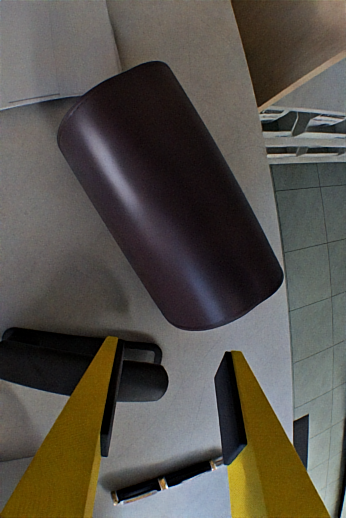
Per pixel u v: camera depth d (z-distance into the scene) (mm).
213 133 282
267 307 314
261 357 317
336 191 1481
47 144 238
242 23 485
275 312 318
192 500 309
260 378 320
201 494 312
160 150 159
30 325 244
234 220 175
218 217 172
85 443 55
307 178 1414
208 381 300
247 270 180
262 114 751
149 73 152
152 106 156
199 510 313
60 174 243
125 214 177
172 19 260
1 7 199
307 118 799
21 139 230
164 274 185
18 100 215
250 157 296
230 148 288
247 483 58
